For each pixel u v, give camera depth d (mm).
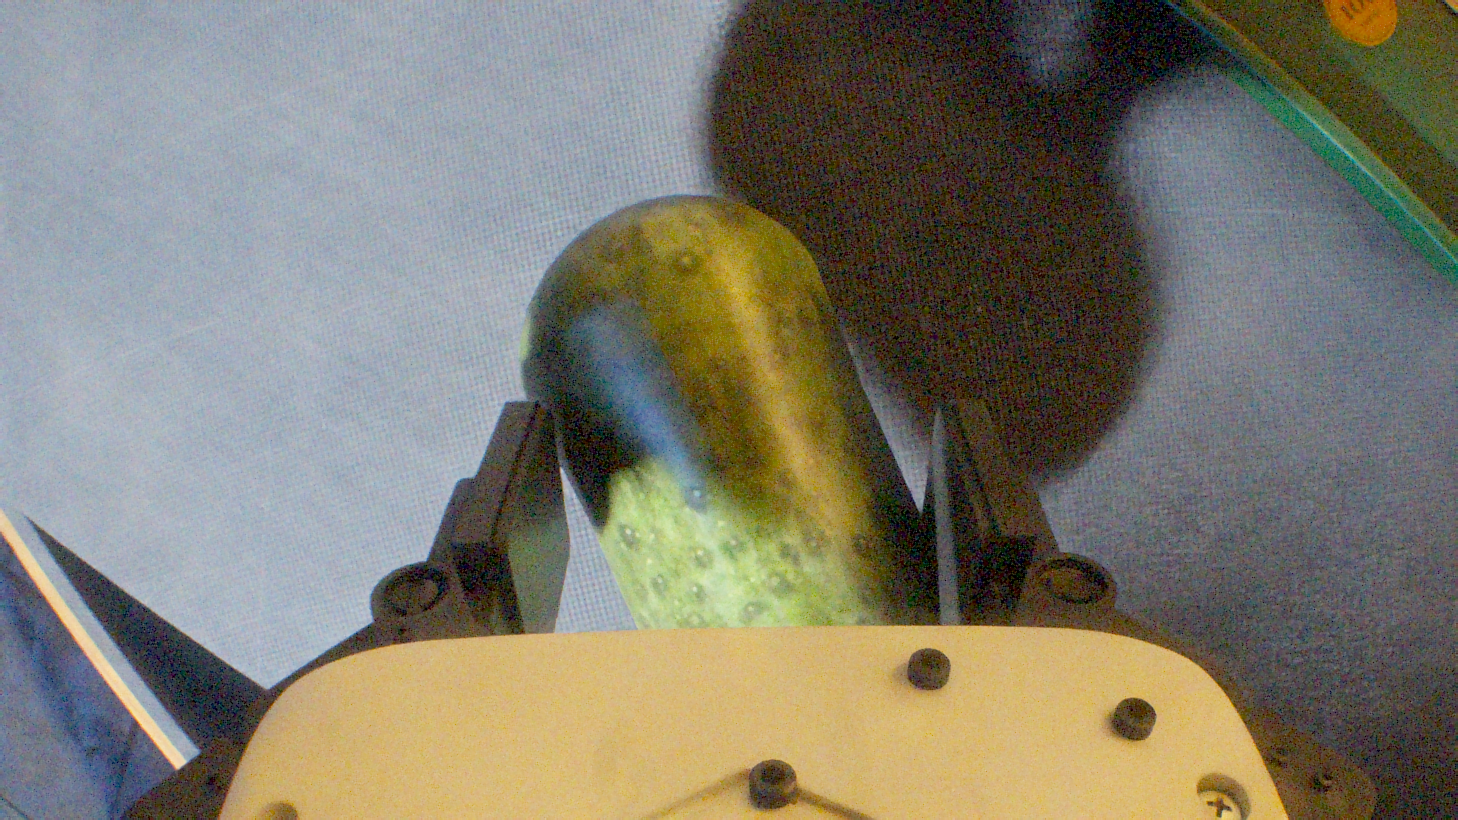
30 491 190
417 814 69
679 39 182
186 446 196
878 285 209
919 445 224
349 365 197
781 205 200
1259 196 211
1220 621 250
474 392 205
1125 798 79
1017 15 189
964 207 205
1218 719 88
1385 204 204
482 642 82
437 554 120
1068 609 117
